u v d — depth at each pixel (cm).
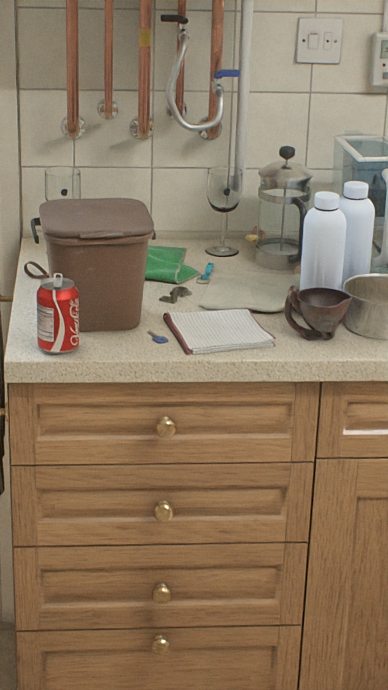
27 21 237.4
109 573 220.2
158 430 205.6
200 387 206.6
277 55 243.5
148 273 233.1
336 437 212.2
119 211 211.6
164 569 220.9
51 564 217.8
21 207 252.4
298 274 236.6
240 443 211.3
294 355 205.4
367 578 224.4
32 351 203.7
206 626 226.0
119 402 206.7
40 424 207.9
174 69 223.0
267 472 213.9
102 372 202.0
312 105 247.9
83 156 248.4
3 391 252.6
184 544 218.5
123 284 208.2
